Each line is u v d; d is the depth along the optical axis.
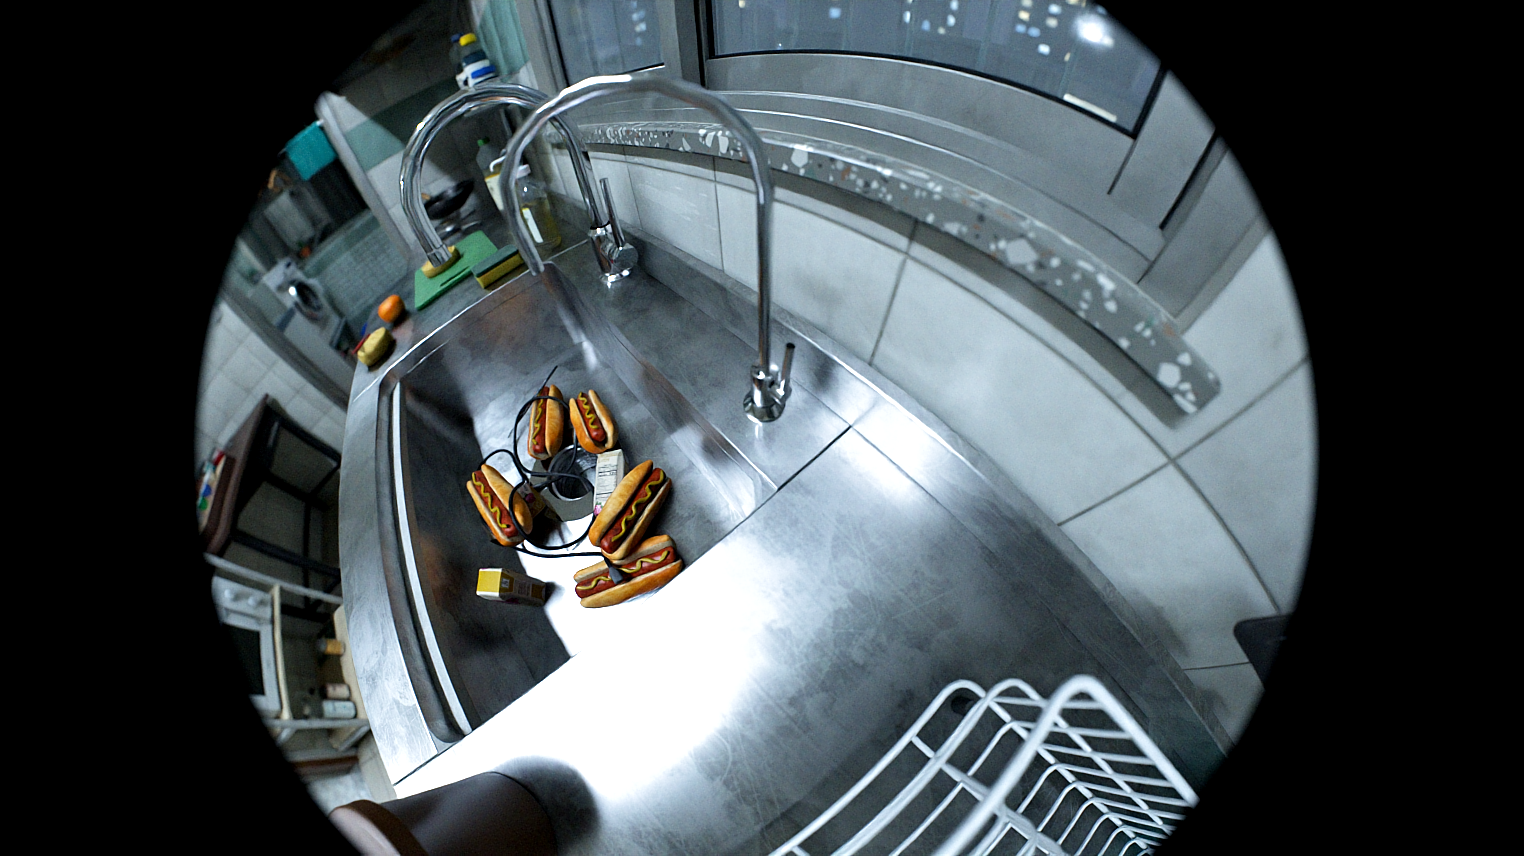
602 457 0.466
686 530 0.451
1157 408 0.100
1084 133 0.084
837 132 0.166
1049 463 0.176
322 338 1.132
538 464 0.505
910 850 0.124
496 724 0.166
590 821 0.137
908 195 0.140
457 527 0.409
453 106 0.149
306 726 0.313
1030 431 0.177
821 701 0.186
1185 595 0.110
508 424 0.551
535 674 0.344
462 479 0.492
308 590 0.611
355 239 1.262
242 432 0.503
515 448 0.518
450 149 0.790
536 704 0.178
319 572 0.688
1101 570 0.170
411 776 0.125
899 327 0.218
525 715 0.173
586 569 0.381
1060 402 0.150
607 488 0.440
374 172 0.607
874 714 0.179
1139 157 0.069
